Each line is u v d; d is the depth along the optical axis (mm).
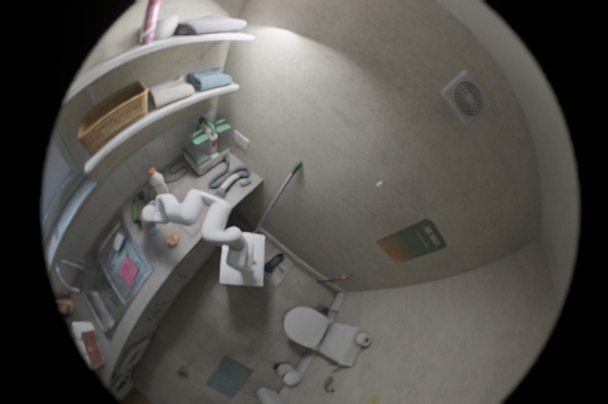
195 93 463
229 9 231
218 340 1080
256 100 705
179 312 1009
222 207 525
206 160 849
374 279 1334
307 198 1049
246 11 288
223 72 627
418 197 644
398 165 606
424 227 721
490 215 427
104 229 366
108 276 298
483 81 162
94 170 200
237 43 459
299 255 1754
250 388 891
